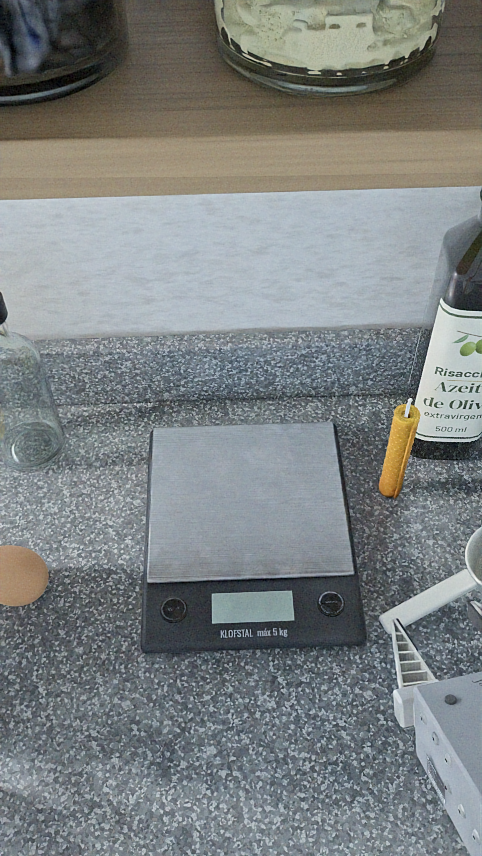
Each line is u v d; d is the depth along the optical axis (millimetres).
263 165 287
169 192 294
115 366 691
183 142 279
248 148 282
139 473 681
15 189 291
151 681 566
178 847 499
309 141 280
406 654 464
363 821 508
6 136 279
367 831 504
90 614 599
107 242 615
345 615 581
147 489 655
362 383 721
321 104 291
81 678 568
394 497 661
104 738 541
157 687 563
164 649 569
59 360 683
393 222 611
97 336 693
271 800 516
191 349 679
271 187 294
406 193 591
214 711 552
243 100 293
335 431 690
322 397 734
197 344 680
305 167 288
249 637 571
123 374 700
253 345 679
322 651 579
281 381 715
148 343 681
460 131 280
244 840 501
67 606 603
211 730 544
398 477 642
